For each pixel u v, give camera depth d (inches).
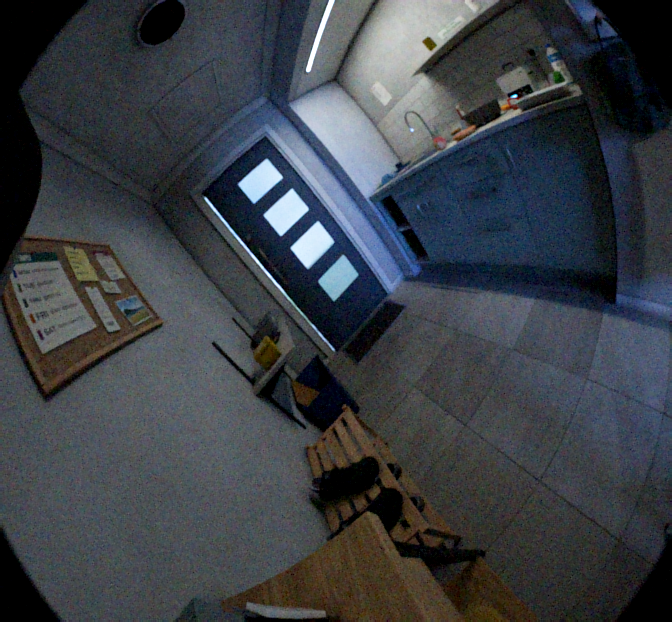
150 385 17.43
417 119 55.15
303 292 83.96
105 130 18.83
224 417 26.42
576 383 21.57
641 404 8.49
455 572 18.01
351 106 66.42
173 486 12.05
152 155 40.98
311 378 71.66
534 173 24.31
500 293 48.27
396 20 27.36
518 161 25.63
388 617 3.62
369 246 88.04
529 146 21.56
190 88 32.07
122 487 7.74
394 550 6.03
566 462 16.65
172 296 35.58
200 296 50.77
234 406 30.83
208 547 10.19
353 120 68.05
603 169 11.06
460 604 10.95
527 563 11.74
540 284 38.73
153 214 52.82
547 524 13.45
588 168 13.73
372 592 4.69
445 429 37.99
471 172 36.81
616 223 12.85
